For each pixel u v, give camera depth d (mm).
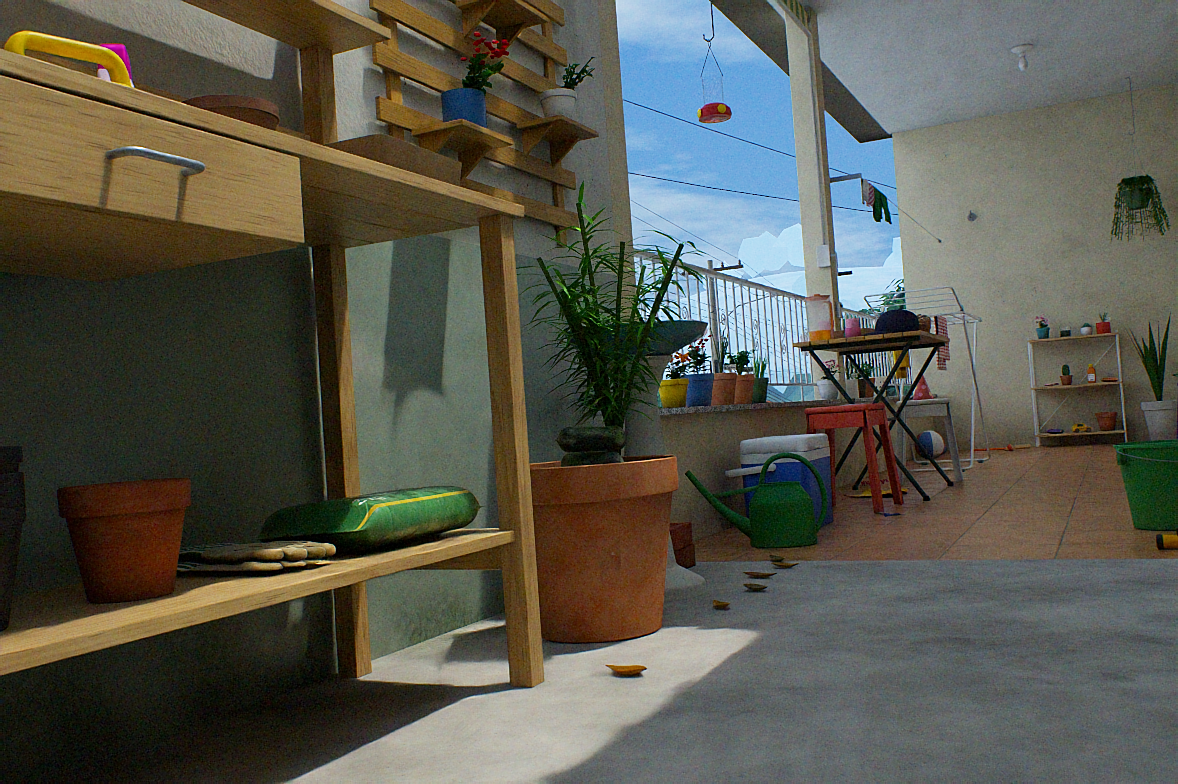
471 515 1832
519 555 1842
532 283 2870
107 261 1394
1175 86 8117
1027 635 1961
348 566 1491
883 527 3798
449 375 2478
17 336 1506
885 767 1309
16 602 1355
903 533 3587
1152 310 8191
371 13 2314
